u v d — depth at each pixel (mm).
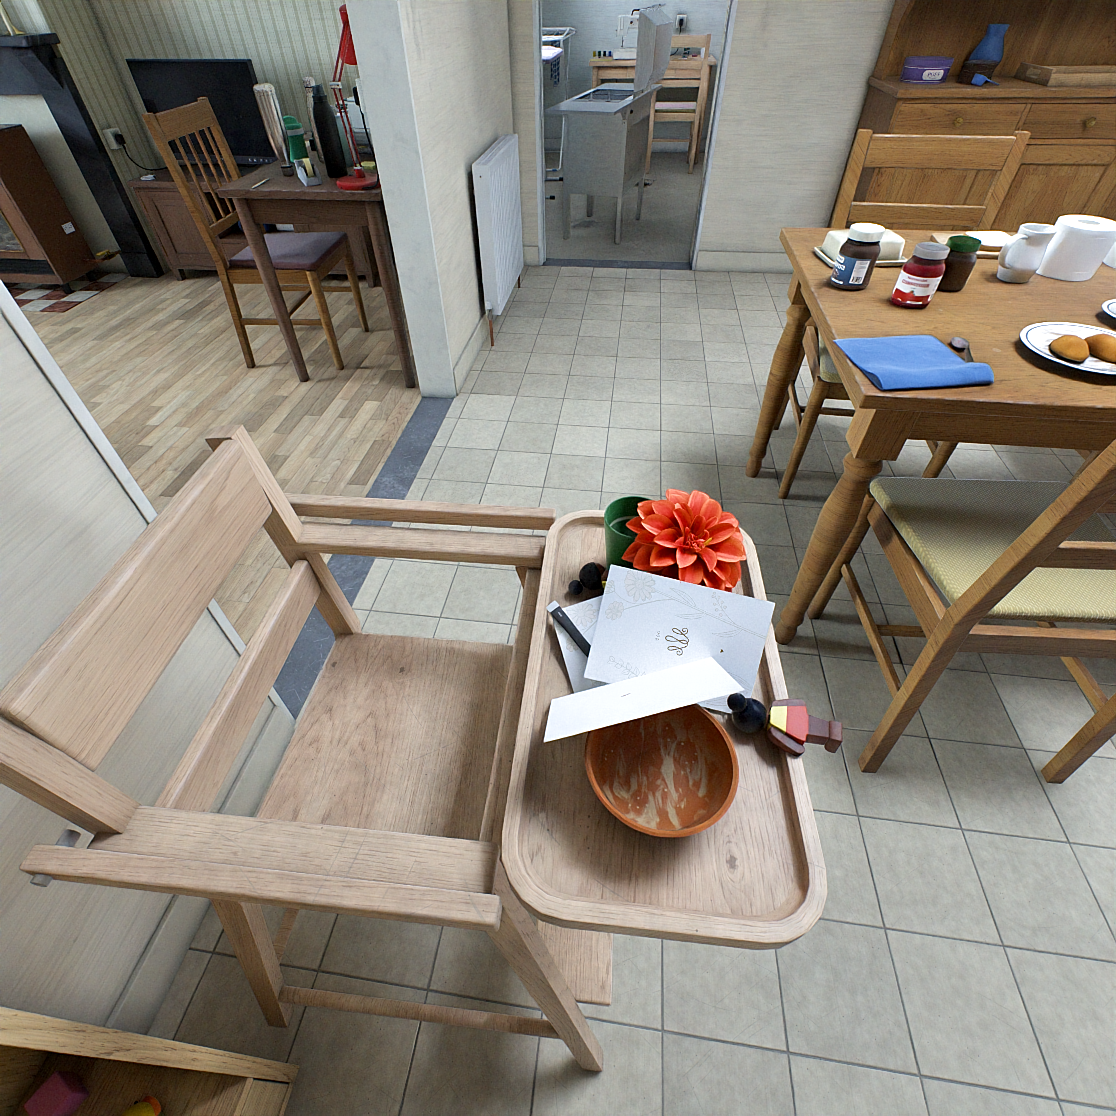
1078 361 964
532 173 3197
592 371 2563
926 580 1070
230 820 466
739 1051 927
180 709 982
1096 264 1215
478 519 700
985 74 2417
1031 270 1203
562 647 547
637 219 4179
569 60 5439
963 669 1431
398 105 1720
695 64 4658
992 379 918
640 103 3500
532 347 2743
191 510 527
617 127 3369
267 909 1082
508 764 516
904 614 1558
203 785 546
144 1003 941
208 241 2253
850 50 2671
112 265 3544
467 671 787
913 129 2475
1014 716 1338
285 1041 946
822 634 1514
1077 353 949
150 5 2907
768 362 2596
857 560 1704
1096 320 1093
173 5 2894
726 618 501
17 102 2980
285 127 2007
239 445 592
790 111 2856
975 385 928
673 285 3274
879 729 1180
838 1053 924
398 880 432
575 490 1963
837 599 1601
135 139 3264
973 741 1296
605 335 2823
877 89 2639
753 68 2762
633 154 3619
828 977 994
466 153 2292
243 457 599
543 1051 931
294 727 1349
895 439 1018
